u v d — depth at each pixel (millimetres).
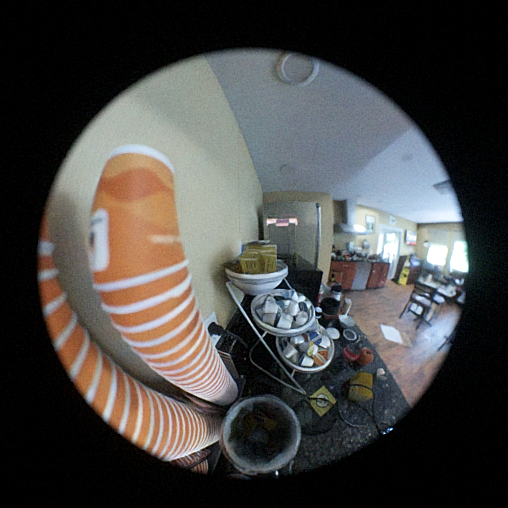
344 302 380
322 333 258
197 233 195
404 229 1192
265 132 336
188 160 124
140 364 52
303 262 522
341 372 147
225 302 330
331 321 379
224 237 317
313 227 770
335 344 256
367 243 1863
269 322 206
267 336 365
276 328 188
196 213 184
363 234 1744
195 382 55
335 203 1981
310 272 383
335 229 2095
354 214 1717
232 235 378
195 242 192
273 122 257
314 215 740
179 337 51
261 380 189
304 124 232
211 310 247
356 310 1231
